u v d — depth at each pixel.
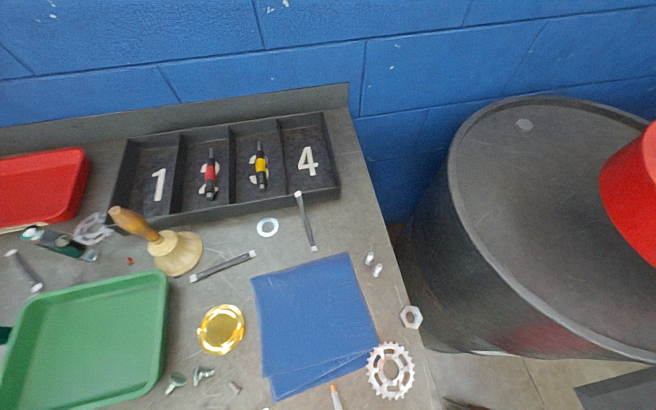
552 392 1.054
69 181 0.536
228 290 0.430
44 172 0.547
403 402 0.356
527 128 0.594
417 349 0.387
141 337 0.394
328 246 0.467
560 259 0.452
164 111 0.558
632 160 0.363
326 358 0.375
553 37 0.598
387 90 0.636
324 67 0.551
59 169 0.551
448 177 0.518
